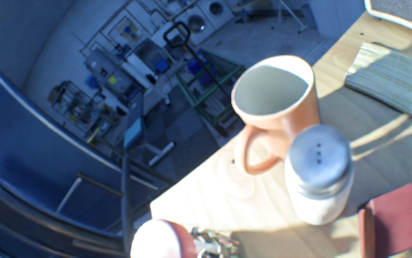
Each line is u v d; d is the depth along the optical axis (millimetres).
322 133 72
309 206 77
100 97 3721
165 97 2648
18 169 550
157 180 1690
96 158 722
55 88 3118
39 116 503
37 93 3101
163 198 271
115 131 3720
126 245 459
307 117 118
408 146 82
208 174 245
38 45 2297
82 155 685
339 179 56
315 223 112
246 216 173
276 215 153
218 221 190
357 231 88
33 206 284
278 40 1839
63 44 2859
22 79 2453
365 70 151
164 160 1817
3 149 455
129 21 3231
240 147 135
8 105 396
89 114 4103
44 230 350
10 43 1206
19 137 488
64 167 677
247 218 171
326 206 70
